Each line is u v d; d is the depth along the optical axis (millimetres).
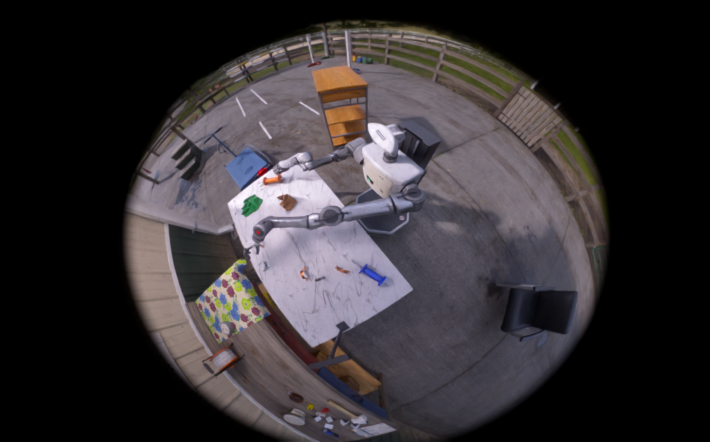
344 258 868
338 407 528
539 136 1593
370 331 1449
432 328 1445
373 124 494
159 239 599
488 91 2679
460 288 1535
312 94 2331
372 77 2539
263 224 599
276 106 2274
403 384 1271
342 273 851
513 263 1579
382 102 2196
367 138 1831
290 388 579
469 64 3730
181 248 829
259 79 3036
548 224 1702
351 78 1003
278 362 627
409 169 652
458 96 2418
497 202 1759
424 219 1699
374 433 455
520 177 1881
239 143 2037
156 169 2236
